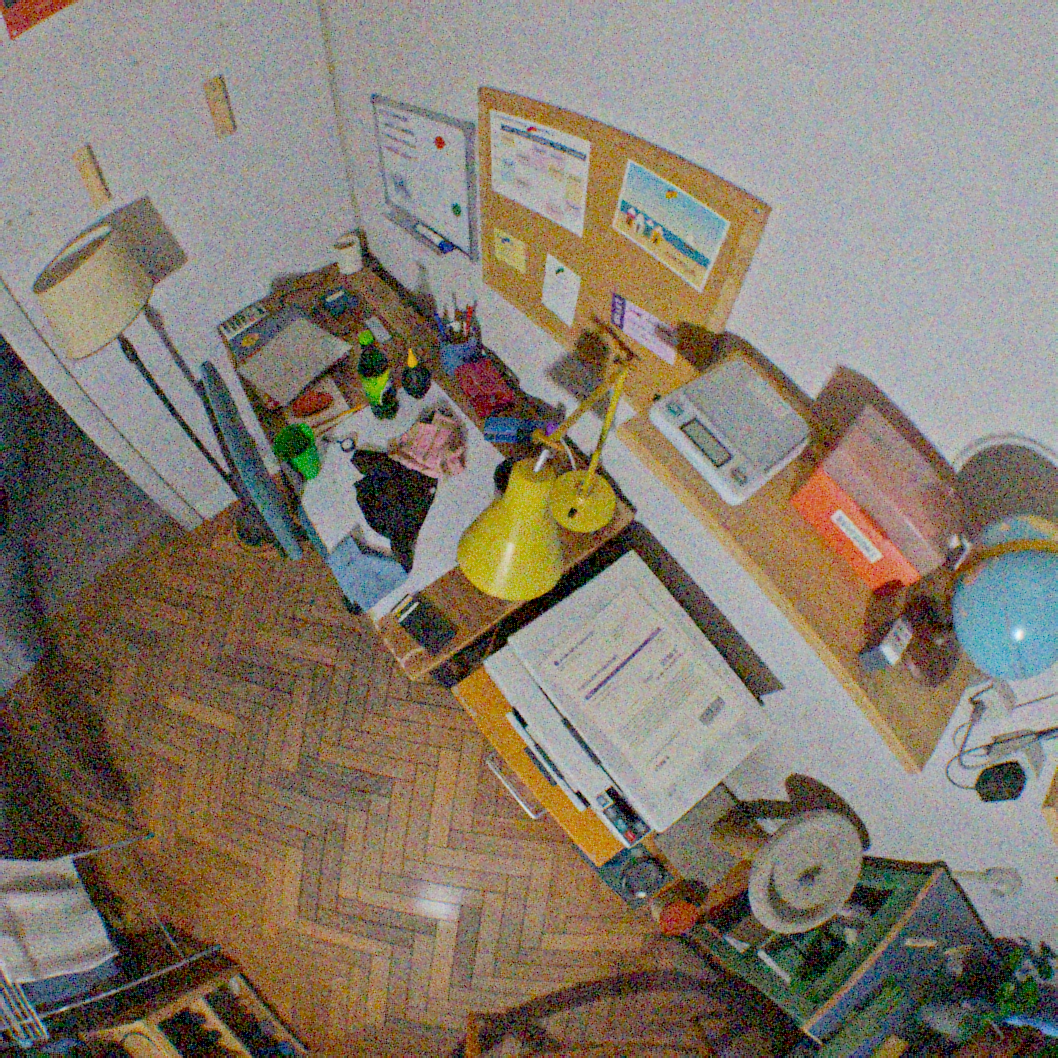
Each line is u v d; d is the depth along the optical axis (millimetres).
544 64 432
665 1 263
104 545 1628
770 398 451
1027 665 205
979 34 85
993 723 386
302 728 1386
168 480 1442
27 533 1629
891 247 289
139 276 746
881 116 212
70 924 456
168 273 947
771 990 586
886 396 382
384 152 856
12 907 334
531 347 919
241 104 722
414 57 577
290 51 675
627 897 1169
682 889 1175
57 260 628
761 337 483
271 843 1198
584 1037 914
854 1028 364
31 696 1285
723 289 467
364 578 844
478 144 615
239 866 1143
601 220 550
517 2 370
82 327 661
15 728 1199
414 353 1097
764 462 415
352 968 1016
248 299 1197
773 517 415
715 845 1173
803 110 265
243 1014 801
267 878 1138
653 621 822
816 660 694
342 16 599
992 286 223
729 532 407
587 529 890
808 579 388
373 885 1169
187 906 1032
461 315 1081
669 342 596
